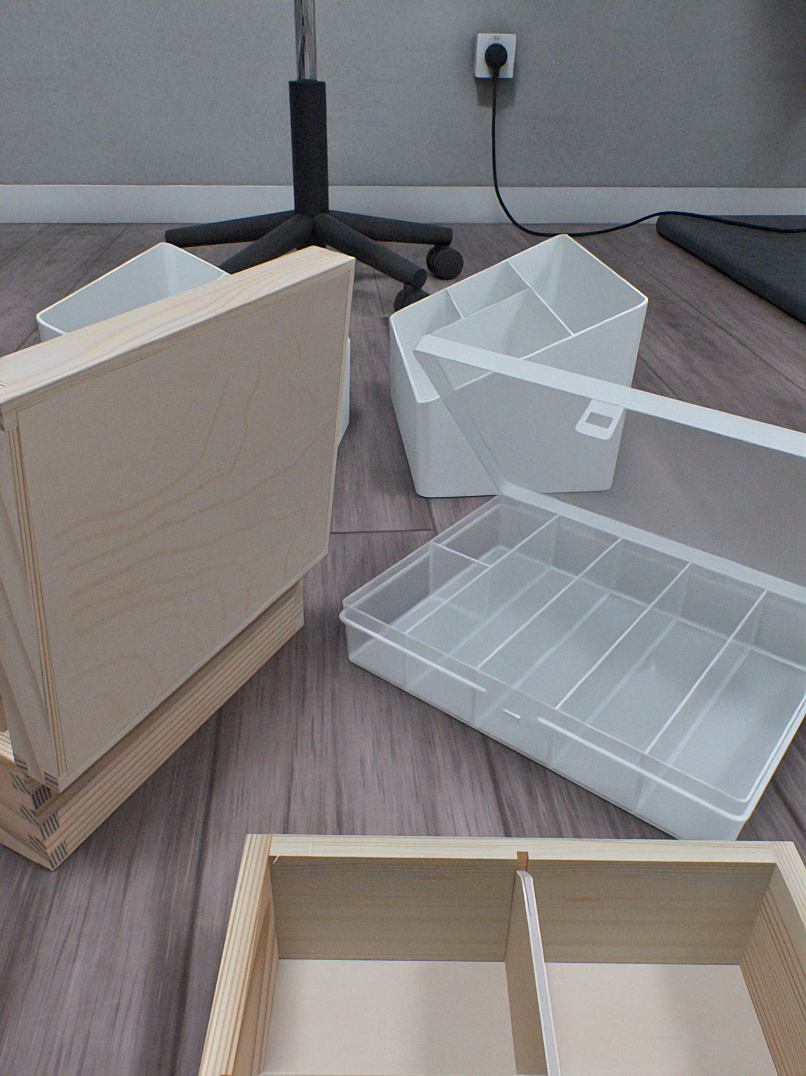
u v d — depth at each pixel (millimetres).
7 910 389
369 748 480
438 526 693
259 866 329
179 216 1678
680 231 1570
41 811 389
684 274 1413
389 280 1345
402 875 339
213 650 445
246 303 362
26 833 401
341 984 358
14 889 399
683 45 1612
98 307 687
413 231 1295
